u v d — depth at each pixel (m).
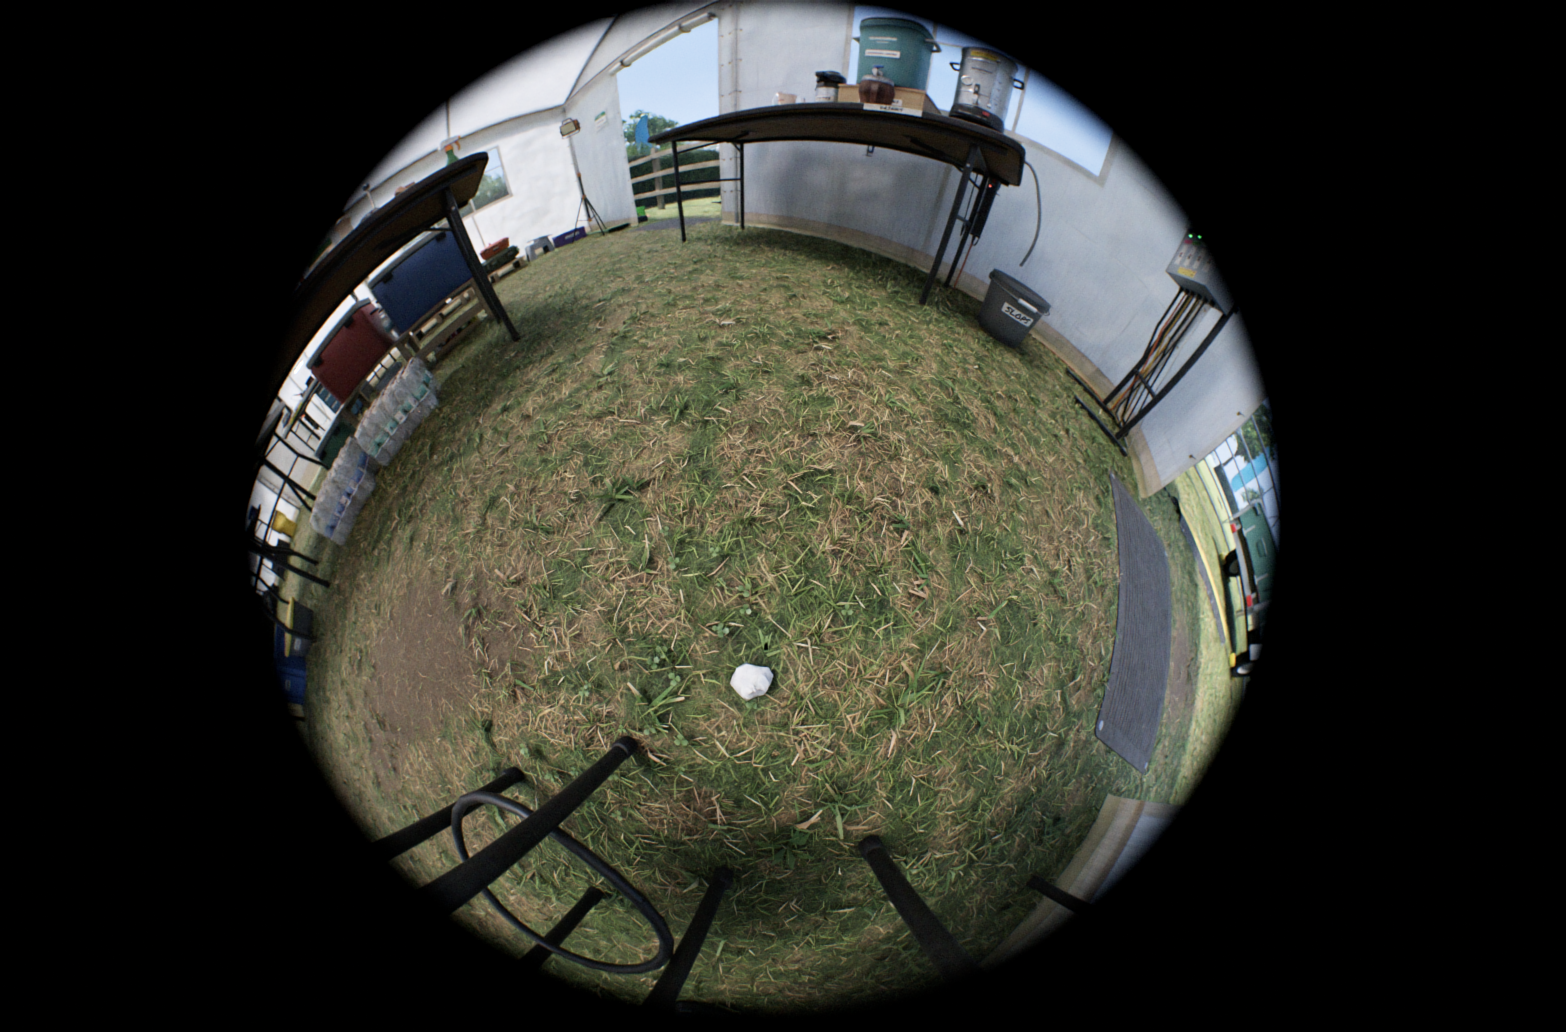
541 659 0.293
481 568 0.343
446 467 0.443
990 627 0.325
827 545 0.385
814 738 0.271
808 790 0.237
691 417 0.473
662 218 2.113
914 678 0.288
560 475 0.429
